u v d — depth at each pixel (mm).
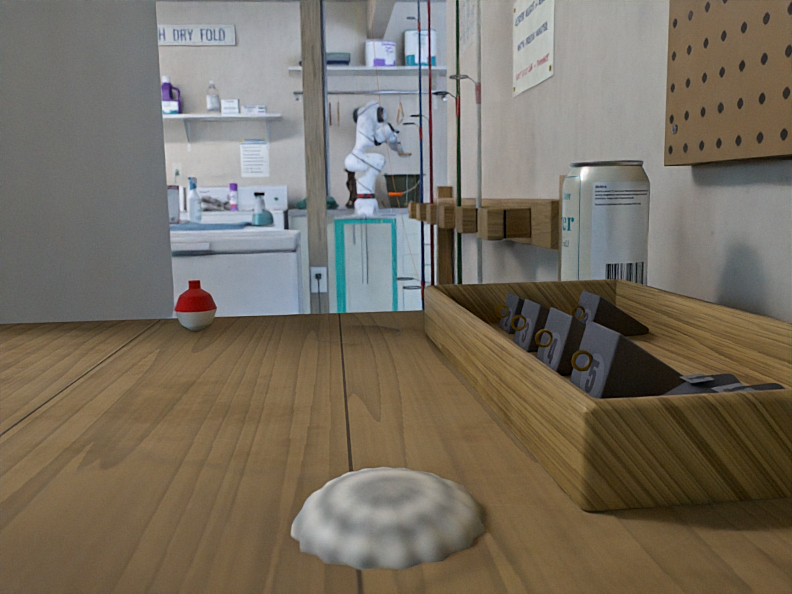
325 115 3238
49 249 1071
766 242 516
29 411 340
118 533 214
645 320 477
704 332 406
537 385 261
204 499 237
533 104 1088
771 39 463
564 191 553
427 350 457
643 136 711
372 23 4866
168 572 191
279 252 2794
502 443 284
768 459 226
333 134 5437
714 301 588
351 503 209
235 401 350
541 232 898
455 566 191
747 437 224
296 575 188
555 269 1005
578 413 221
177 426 313
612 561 192
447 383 376
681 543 201
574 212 541
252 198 5245
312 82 3179
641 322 483
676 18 587
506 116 1255
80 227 1201
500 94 1293
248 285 2781
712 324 398
